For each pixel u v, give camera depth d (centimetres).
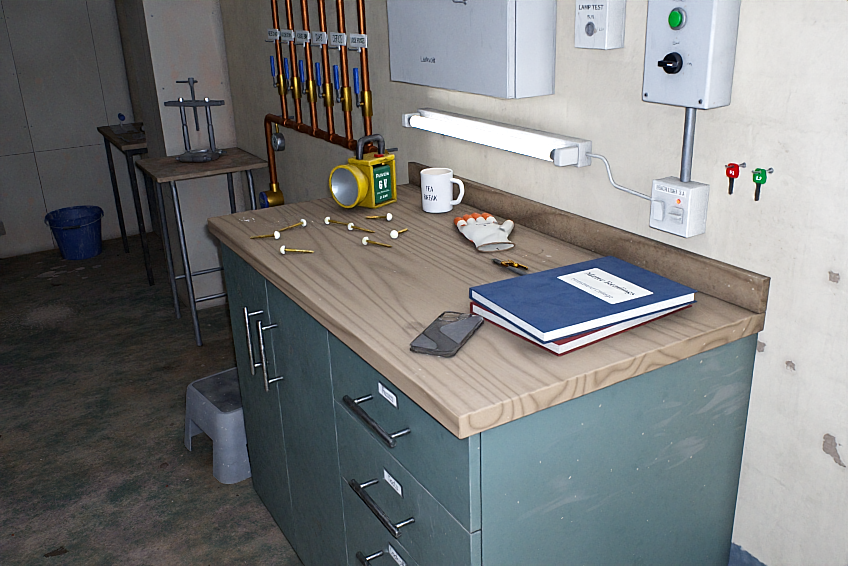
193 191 358.2
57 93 454.8
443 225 180.0
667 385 121.2
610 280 131.8
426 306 134.6
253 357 178.0
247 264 178.8
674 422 124.9
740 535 142.6
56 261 455.4
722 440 133.4
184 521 224.7
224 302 381.8
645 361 115.2
